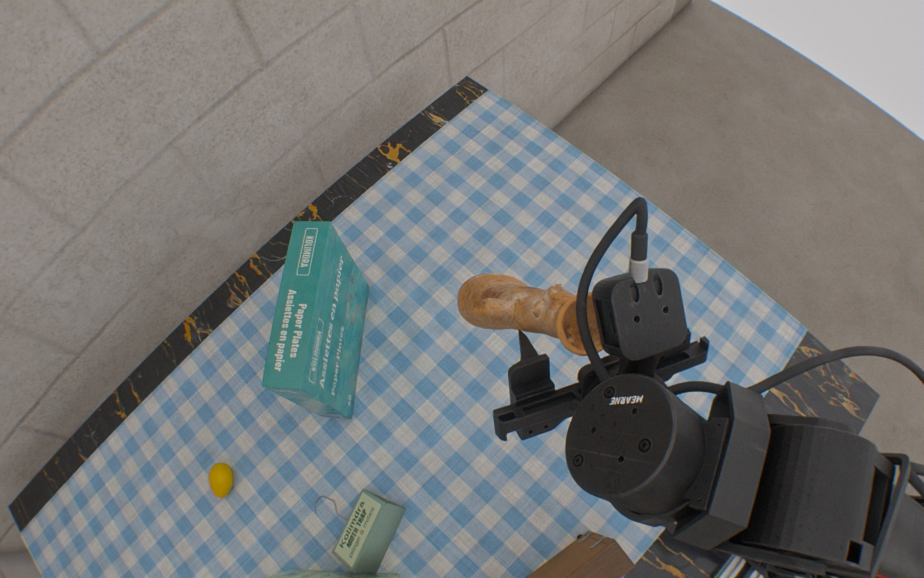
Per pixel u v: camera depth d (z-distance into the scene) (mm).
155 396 865
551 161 988
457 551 746
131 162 727
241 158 911
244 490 796
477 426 815
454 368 852
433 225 952
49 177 625
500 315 434
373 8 911
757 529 220
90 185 690
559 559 680
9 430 803
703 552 716
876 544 208
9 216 603
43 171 611
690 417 235
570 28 1533
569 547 716
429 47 1112
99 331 874
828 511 200
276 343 642
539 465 786
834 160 1841
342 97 1014
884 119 1910
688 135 1916
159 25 621
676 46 2101
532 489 773
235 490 797
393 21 974
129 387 875
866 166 1824
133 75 639
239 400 854
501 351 858
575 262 907
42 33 498
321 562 749
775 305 852
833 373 799
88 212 715
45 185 626
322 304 683
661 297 292
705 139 1905
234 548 761
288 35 809
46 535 774
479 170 990
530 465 787
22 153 569
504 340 864
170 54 665
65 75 557
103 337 891
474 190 974
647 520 247
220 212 955
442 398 835
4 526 912
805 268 1681
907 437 1430
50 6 485
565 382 831
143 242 844
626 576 714
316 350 666
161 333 1022
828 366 805
